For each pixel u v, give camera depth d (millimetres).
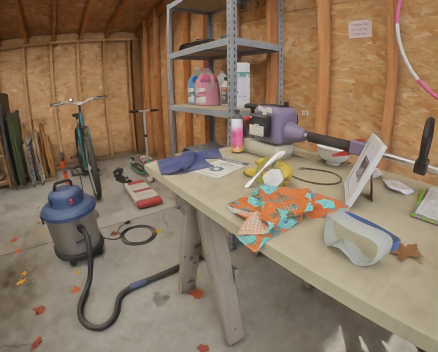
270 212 575
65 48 2981
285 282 1335
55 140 3281
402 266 402
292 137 1014
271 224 534
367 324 978
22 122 2898
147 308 1150
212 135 2276
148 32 3209
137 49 3535
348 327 983
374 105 1159
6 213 1997
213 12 1871
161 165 1008
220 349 934
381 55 1050
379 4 962
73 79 3201
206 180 869
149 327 1035
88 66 3280
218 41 1293
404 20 893
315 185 813
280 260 492
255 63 1781
